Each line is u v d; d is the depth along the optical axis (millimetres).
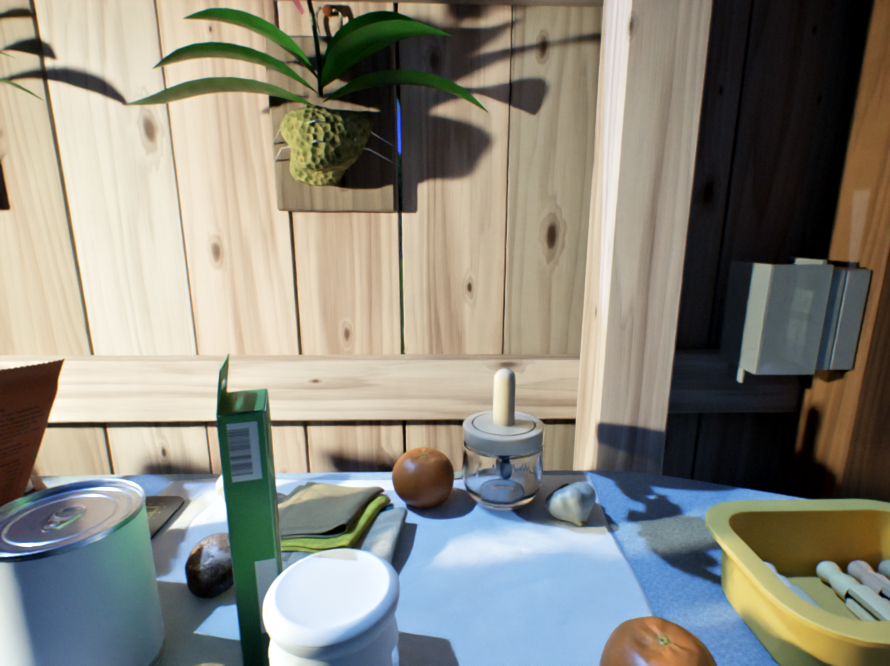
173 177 633
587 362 629
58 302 665
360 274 669
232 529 290
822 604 367
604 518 482
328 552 286
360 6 595
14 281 657
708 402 688
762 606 328
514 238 665
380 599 250
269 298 673
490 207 654
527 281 679
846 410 609
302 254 661
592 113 631
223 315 676
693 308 695
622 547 439
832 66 627
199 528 463
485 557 424
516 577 400
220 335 683
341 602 249
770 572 319
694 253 677
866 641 267
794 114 639
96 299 666
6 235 643
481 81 619
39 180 629
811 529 394
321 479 556
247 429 280
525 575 402
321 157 543
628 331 570
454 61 612
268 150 629
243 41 600
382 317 684
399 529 435
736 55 621
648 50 502
